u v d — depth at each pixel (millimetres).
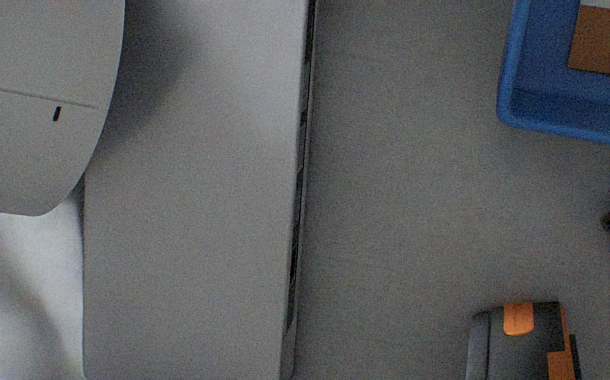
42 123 308
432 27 373
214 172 374
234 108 366
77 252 424
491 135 380
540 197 383
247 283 383
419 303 403
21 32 296
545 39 362
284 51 357
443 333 405
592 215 381
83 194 416
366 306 407
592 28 357
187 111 369
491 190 386
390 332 409
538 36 363
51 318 434
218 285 386
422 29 374
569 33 360
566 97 365
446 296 400
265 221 375
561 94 366
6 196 327
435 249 396
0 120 301
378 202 395
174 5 359
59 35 303
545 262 389
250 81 362
